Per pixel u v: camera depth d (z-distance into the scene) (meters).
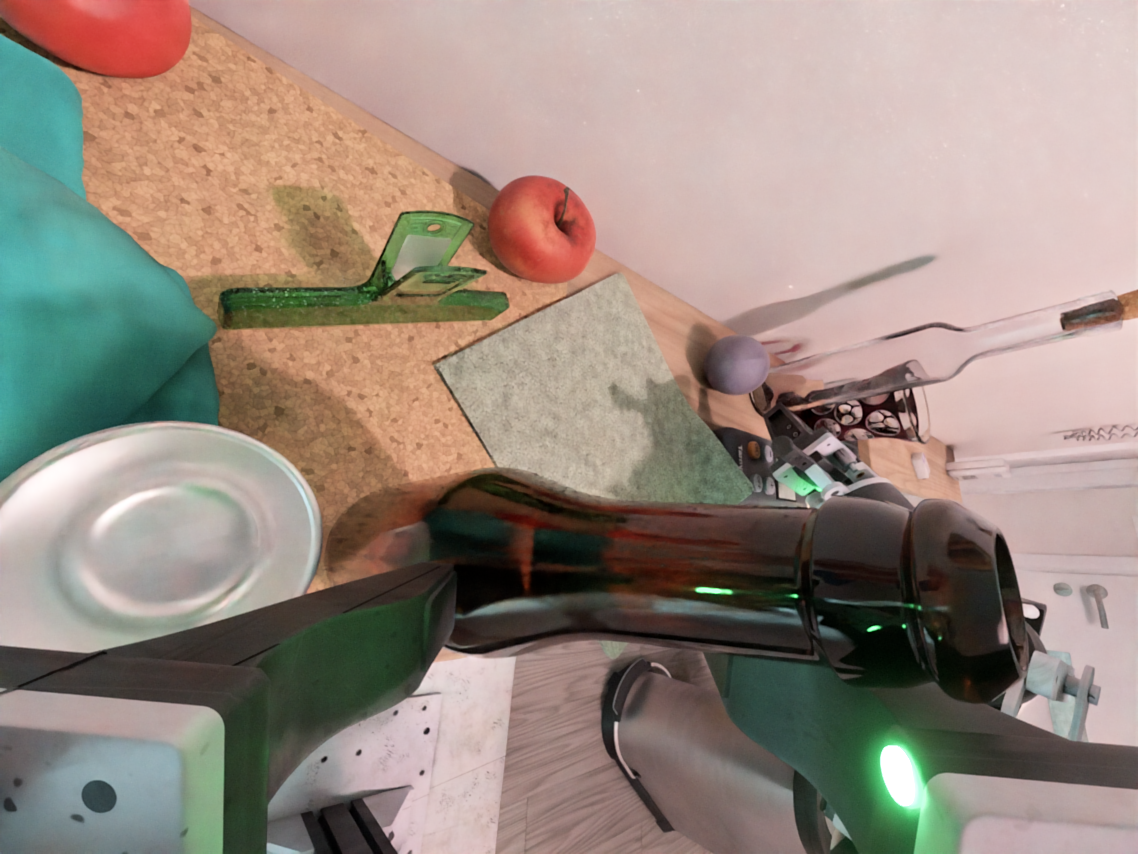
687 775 1.115
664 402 0.393
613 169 0.315
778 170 0.312
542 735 1.187
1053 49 0.233
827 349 0.590
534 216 0.255
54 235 0.138
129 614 0.159
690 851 1.474
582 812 1.229
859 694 0.071
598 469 0.326
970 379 0.680
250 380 0.196
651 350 0.391
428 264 0.202
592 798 1.258
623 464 0.344
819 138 0.287
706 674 1.678
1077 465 1.641
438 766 0.565
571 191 0.274
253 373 0.197
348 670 0.082
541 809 1.151
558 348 0.314
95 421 0.146
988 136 0.283
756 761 1.001
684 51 0.239
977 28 0.225
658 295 0.421
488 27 0.230
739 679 0.091
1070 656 1.618
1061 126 0.275
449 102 0.270
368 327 0.233
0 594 0.121
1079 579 1.637
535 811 1.139
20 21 0.149
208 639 0.068
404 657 0.089
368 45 0.240
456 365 0.259
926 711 0.064
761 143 0.292
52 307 0.134
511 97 0.266
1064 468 1.665
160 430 0.137
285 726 0.071
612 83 0.256
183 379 0.174
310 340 0.214
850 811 0.071
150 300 0.154
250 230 0.205
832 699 0.076
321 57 0.246
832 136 0.286
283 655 0.069
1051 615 1.673
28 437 0.131
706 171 0.315
